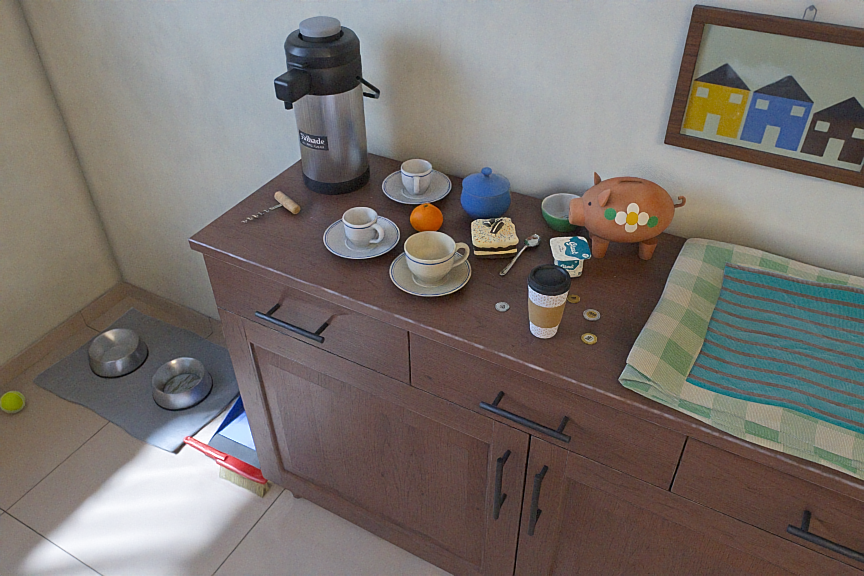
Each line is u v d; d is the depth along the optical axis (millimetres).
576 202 1220
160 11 1654
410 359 1219
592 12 1162
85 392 2165
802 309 1122
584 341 1085
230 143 1798
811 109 1074
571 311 1142
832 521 951
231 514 1840
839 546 919
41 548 1771
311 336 1243
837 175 1102
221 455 1902
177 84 1770
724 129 1155
